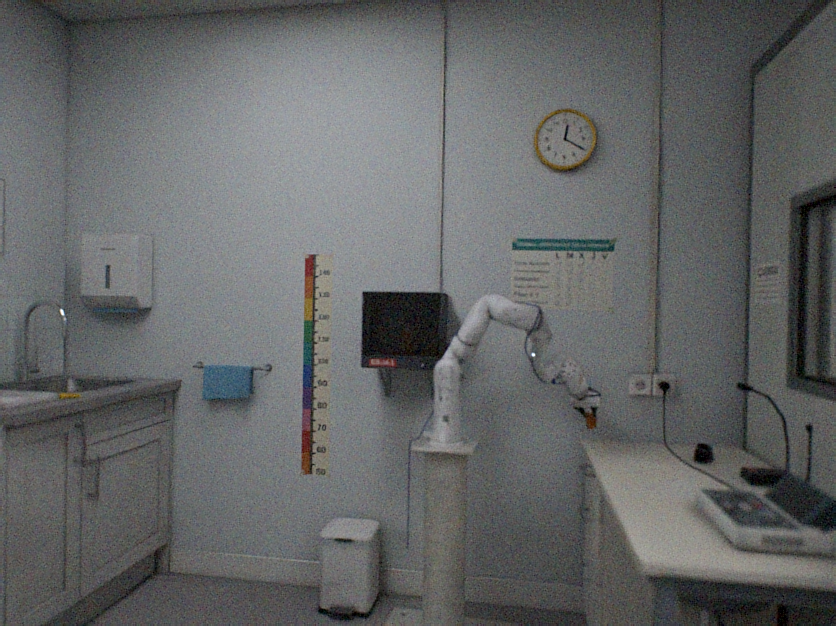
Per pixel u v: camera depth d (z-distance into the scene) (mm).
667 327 2473
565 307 2538
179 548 2838
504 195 2581
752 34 2415
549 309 2551
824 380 1782
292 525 2744
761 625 1973
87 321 2913
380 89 2669
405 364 2401
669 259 2471
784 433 1877
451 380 2156
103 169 2896
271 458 2760
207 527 2814
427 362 2386
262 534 2769
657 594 1286
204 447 2815
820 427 1781
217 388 2721
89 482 2280
